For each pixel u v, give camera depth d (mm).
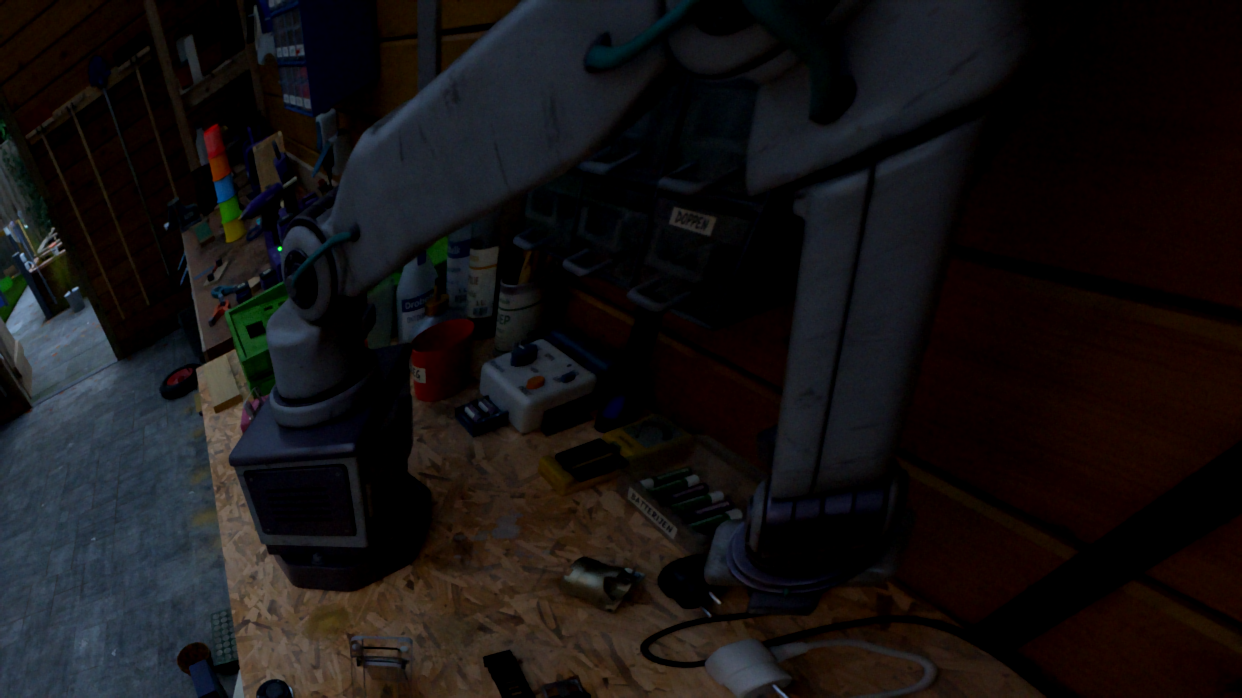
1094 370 299
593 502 584
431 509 684
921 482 394
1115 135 271
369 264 365
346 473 514
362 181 328
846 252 187
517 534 602
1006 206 314
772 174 194
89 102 3381
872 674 391
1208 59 242
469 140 267
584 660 486
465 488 680
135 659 2200
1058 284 306
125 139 3548
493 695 503
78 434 4059
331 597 667
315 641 636
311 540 623
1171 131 256
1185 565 288
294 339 471
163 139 3558
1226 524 272
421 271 831
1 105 3380
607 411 618
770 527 263
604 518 566
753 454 523
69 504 3376
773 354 476
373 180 322
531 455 665
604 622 499
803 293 202
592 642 493
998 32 147
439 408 802
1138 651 313
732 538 343
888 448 218
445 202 297
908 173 169
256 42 1991
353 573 627
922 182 169
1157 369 279
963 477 370
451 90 260
